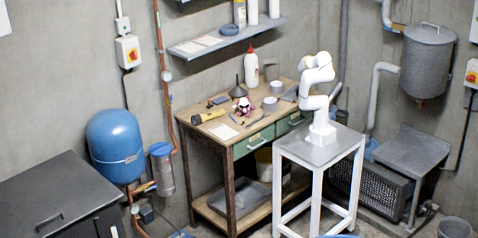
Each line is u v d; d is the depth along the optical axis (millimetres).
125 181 2707
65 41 2473
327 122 3168
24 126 2512
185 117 3087
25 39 2332
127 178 2700
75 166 2547
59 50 2472
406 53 2854
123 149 2602
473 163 3142
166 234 3527
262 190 3527
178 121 3154
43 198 2354
